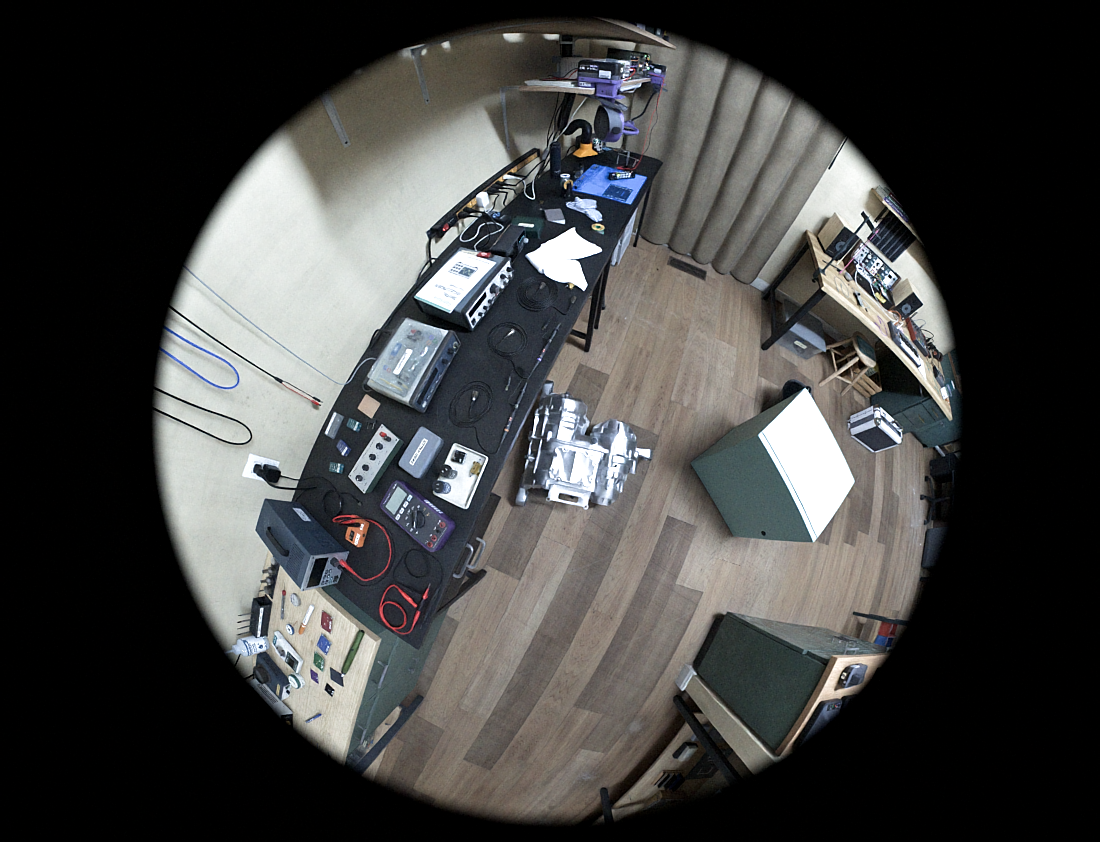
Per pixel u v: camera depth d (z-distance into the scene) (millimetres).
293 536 452
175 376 209
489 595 1255
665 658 1126
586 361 1636
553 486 1197
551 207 1052
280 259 372
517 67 535
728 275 1896
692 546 1317
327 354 636
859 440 1427
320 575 476
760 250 1508
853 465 1409
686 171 1282
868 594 1080
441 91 423
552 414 1263
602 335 1691
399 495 596
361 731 463
